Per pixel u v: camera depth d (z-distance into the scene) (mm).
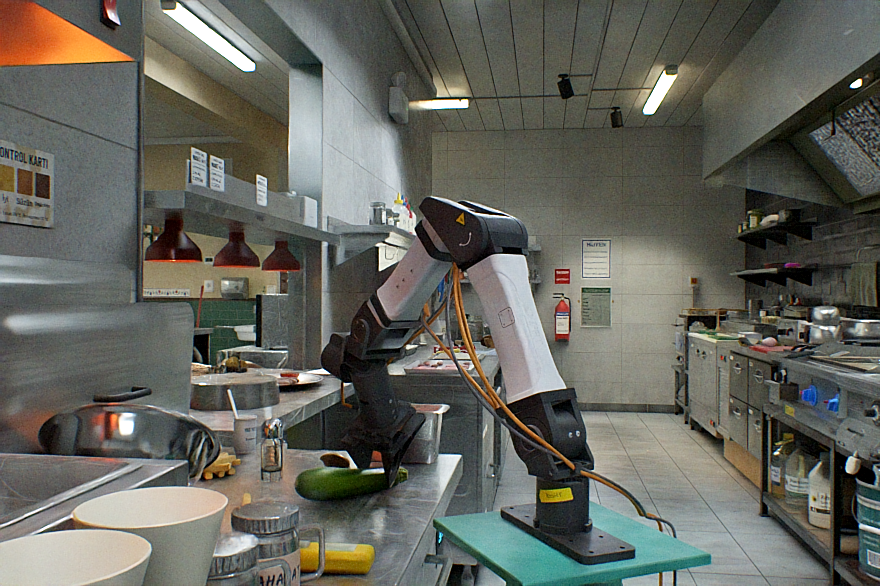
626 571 801
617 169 7799
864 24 2401
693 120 7465
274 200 2271
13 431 999
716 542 3701
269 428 1275
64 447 986
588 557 806
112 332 1217
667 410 7722
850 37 2510
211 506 557
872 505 2875
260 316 3934
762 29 3525
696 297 7690
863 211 4562
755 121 3633
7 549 444
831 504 3145
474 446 2949
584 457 927
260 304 3935
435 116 7362
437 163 8052
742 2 4449
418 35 5050
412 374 2989
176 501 569
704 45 5220
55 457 825
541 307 7900
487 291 961
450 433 2962
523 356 922
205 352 6322
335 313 3217
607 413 7688
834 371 3111
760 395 4533
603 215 7817
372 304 1109
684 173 7709
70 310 1114
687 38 5079
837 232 5241
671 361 7722
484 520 964
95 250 1491
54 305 1078
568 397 924
